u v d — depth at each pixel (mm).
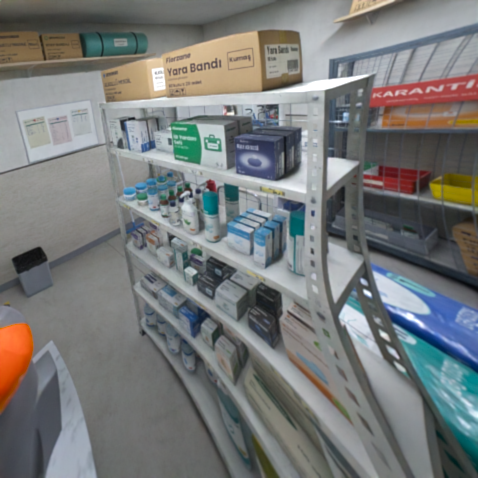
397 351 932
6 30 2266
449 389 1048
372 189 2235
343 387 747
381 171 2409
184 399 1494
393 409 886
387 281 1310
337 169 751
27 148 2462
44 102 2525
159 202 1416
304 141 2705
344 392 751
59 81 2590
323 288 674
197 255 1316
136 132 1269
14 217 2470
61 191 2718
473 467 962
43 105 2523
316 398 861
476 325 1226
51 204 2670
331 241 2476
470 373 1102
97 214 3003
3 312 787
